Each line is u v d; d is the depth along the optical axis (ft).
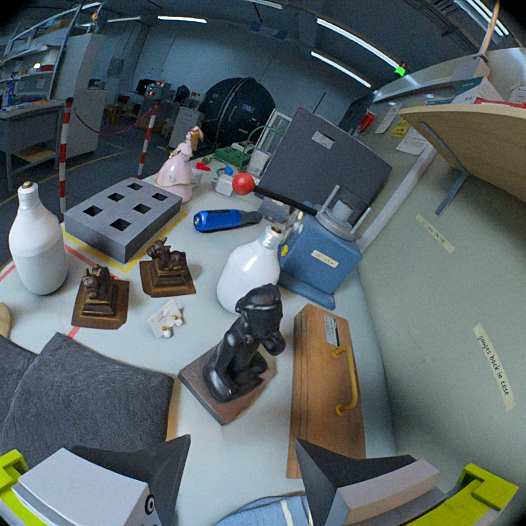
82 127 4.979
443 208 1.257
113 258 0.971
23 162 4.090
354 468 0.176
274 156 2.161
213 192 2.055
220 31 9.201
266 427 0.734
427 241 1.367
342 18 4.728
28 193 0.400
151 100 13.031
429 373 0.921
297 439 0.312
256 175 3.205
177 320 0.890
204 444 0.592
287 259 1.424
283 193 2.402
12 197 3.095
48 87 2.912
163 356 0.772
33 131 3.027
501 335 0.569
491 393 0.488
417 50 4.101
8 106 1.709
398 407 0.995
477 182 0.940
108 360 0.613
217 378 0.661
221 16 8.015
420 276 1.330
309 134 1.955
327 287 1.510
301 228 1.346
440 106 0.660
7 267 0.552
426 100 1.705
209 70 11.449
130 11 5.475
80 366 0.517
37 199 0.458
